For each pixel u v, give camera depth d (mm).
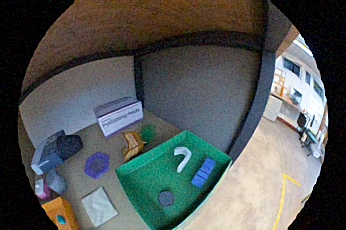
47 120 185
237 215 347
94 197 119
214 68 220
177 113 401
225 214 385
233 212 380
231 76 196
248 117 173
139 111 390
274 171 558
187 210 134
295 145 760
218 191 561
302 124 734
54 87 181
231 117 240
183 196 162
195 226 347
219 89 236
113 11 51
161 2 57
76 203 82
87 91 357
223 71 206
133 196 152
